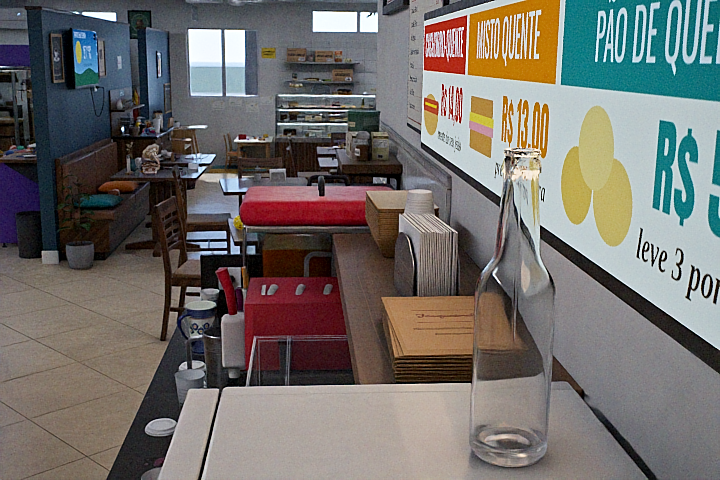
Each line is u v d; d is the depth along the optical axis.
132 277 7.250
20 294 6.697
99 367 5.154
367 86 14.672
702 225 0.463
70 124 8.139
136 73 14.346
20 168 7.598
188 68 14.463
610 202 0.600
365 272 1.292
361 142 2.376
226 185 7.380
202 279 3.261
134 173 8.061
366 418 0.719
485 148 1.007
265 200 1.619
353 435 0.686
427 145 1.470
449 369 0.854
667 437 0.652
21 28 13.895
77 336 5.716
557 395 0.773
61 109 7.835
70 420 4.402
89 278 7.201
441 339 0.894
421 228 1.101
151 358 5.317
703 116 0.461
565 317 0.903
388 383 0.852
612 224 0.597
